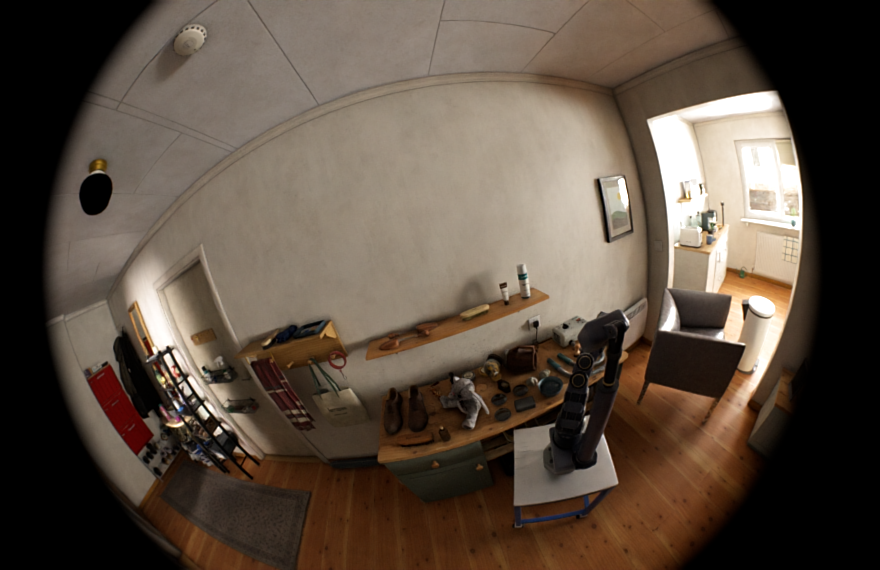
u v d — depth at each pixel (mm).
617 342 287
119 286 665
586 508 448
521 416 795
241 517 505
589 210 1160
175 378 864
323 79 644
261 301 1010
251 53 305
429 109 936
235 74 346
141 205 469
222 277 943
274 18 222
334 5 277
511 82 941
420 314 1142
